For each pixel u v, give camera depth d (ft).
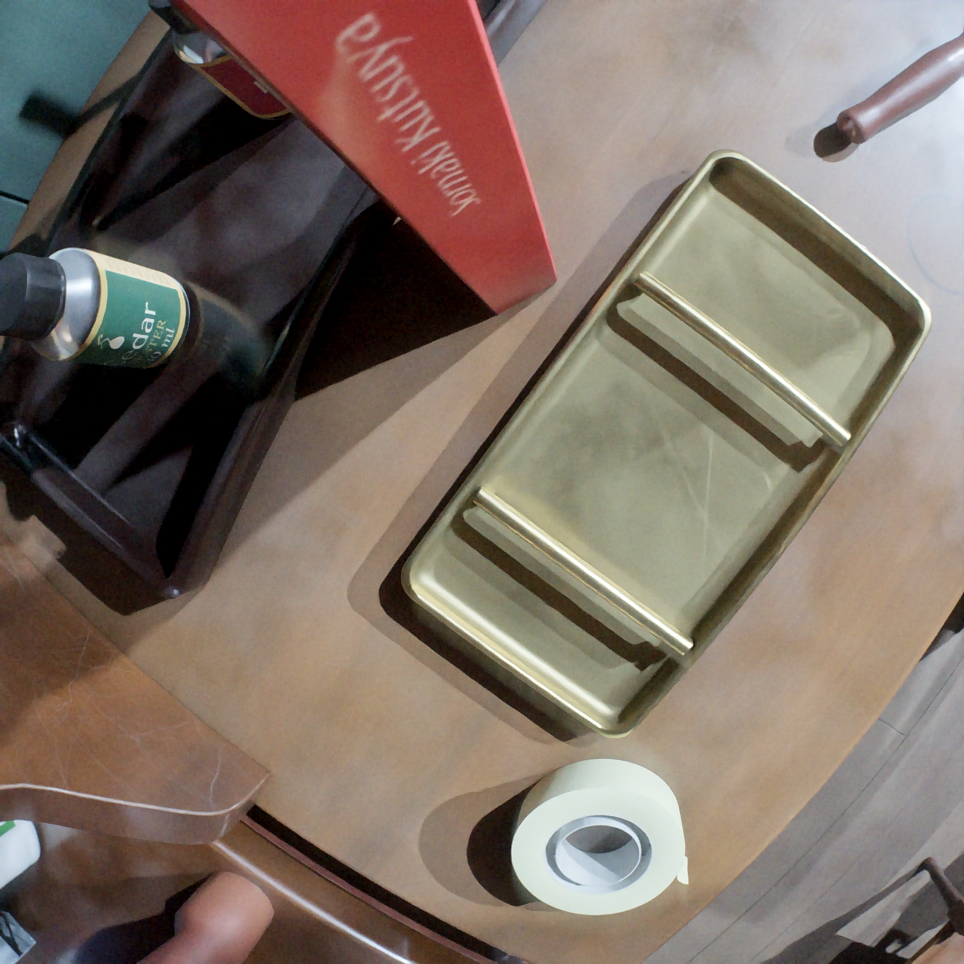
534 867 0.622
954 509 0.592
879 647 0.615
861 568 0.613
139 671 0.732
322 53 0.167
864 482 0.606
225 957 0.630
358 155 0.240
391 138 0.240
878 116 0.534
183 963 0.564
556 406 0.635
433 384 0.659
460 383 0.656
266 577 0.703
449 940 0.829
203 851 0.759
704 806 0.655
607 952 0.687
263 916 0.723
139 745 0.621
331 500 0.684
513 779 0.682
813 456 0.603
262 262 0.651
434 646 0.681
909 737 3.290
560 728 0.670
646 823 0.601
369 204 0.581
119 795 0.537
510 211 0.387
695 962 3.597
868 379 0.588
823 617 0.622
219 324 0.664
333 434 0.678
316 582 0.694
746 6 0.574
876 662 0.616
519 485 0.646
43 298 0.453
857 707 0.623
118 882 0.799
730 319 0.604
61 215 0.713
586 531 0.640
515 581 0.654
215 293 0.662
